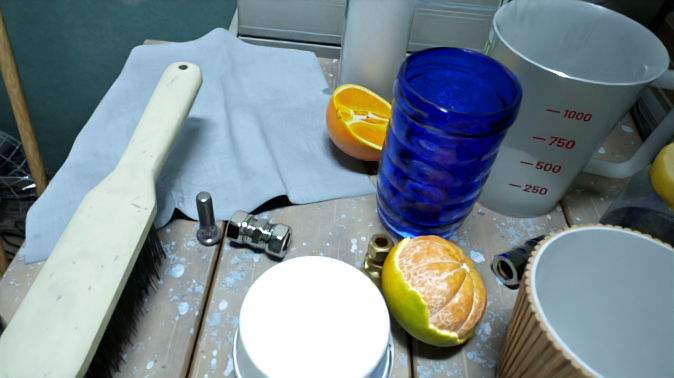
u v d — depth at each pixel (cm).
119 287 28.3
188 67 41.7
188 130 47.0
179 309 34.4
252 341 28.1
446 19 58.2
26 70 124.1
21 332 25.4
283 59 56.2
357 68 46.7
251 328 28.6
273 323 29.2
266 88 52.6
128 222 30.7
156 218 39.4
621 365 31.1
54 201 39.7
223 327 33.7
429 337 30.5
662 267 27.4
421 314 29.8
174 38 115.4
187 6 109.6
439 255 31.0
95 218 30.6
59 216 38.8
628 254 28.1
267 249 36.9
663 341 28.3
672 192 28.1
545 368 24.3
